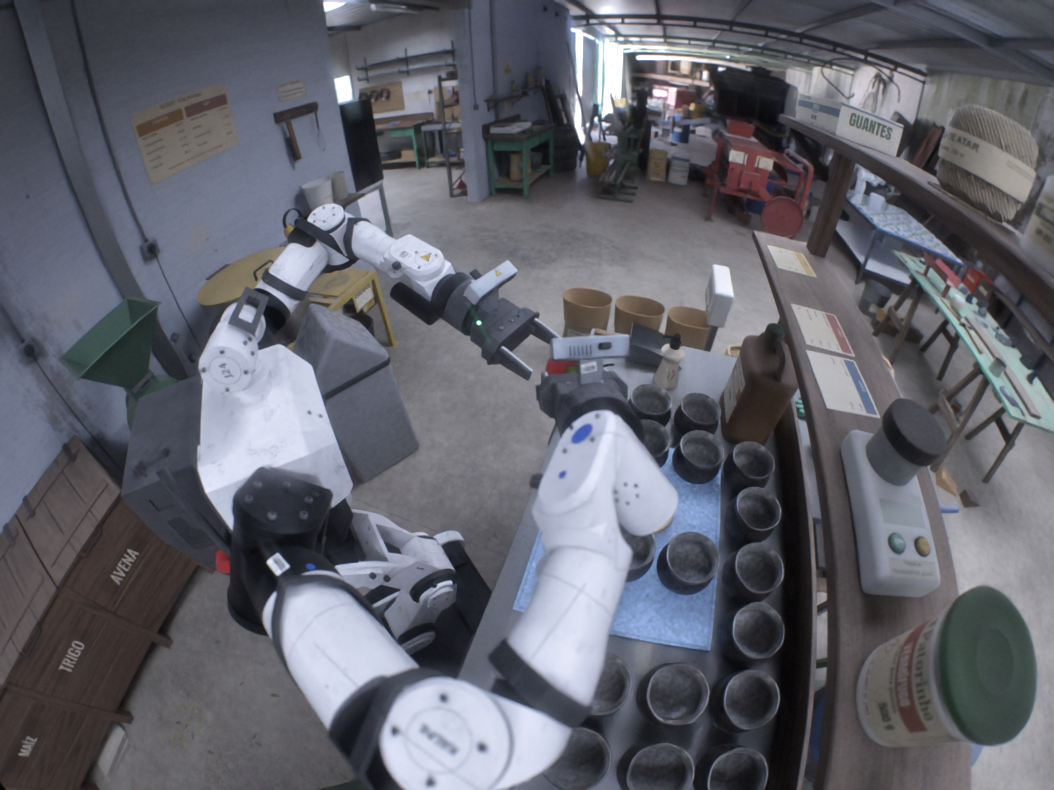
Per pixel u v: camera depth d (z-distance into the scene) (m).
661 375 1.083
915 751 0.154
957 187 0.205
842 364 0.523
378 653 0.232
